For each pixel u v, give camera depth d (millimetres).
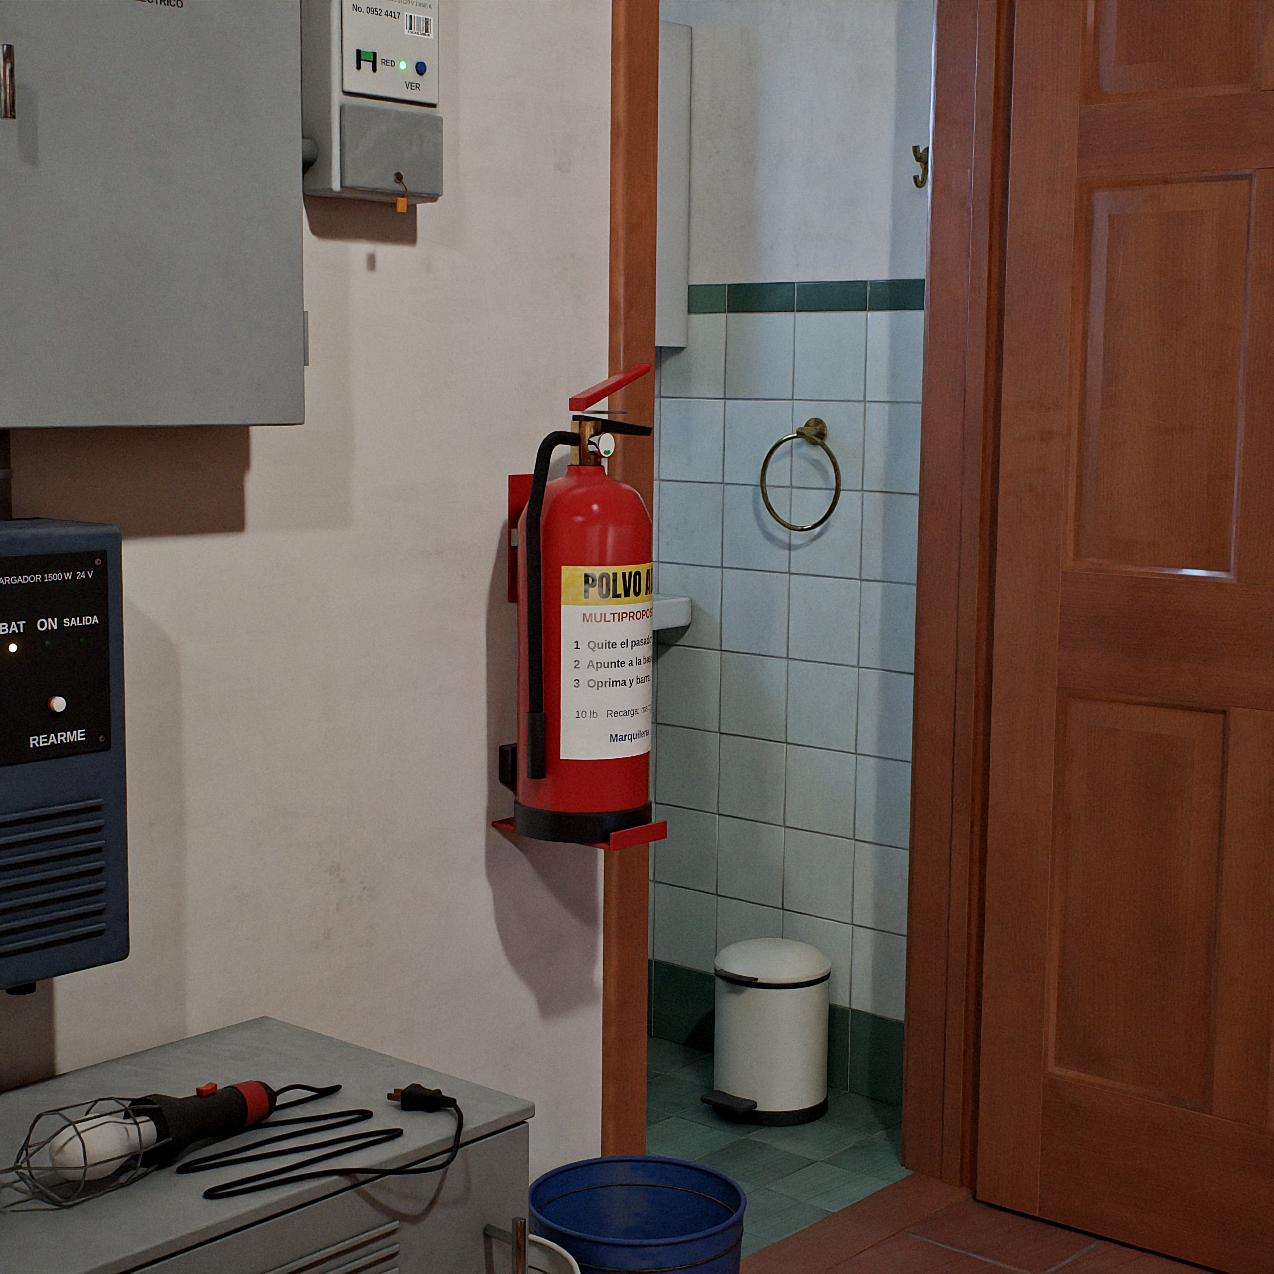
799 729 3676
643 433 2293
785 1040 3489
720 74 3663
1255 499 2810
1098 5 2898
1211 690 2873
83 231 1728
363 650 2155
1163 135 2844
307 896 2127
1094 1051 3041
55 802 1743
